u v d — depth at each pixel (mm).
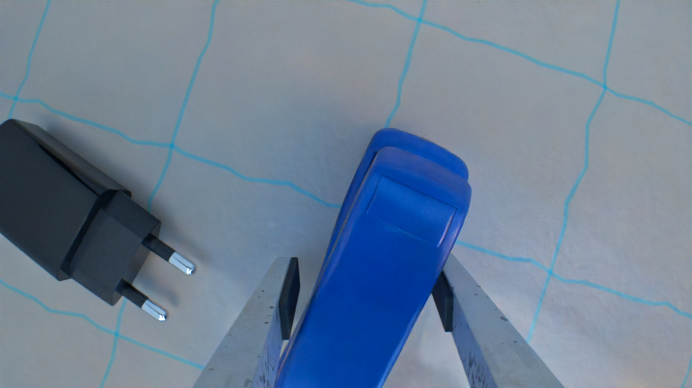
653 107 174
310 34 178
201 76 179
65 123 180
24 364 176
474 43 177
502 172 175
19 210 153
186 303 176
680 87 174
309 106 178
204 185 178
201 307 176
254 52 179
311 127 177
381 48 178
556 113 175
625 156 174
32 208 153
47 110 180
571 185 174
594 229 174
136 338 177
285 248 176
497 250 174
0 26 182
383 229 124
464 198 124
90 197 153
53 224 153
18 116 181
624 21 176
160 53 180
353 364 129
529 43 176
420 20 178
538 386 83
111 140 179
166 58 180
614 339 172
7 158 154
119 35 180
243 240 177
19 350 177
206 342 176
